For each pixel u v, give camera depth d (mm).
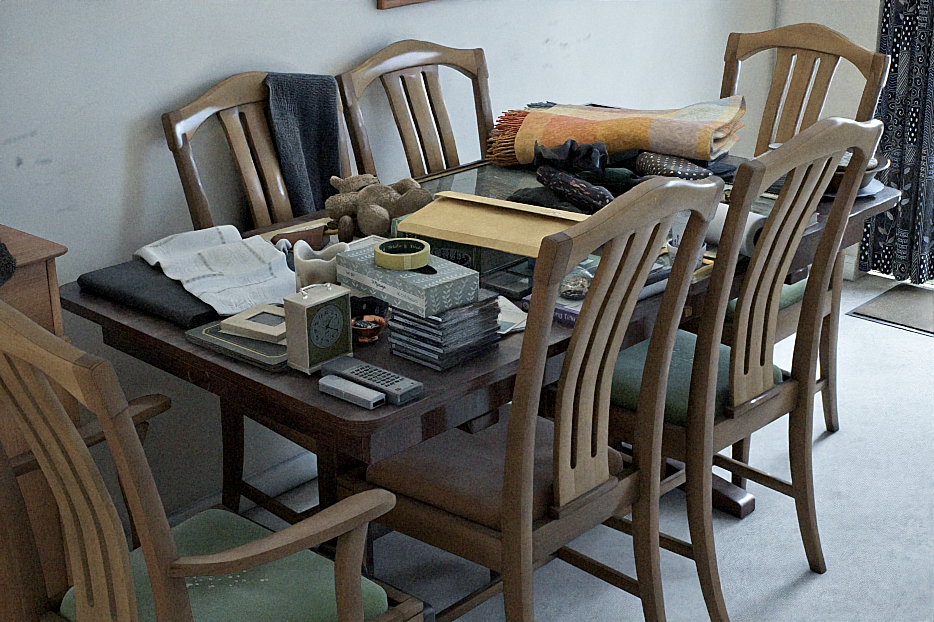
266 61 3199
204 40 3056
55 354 1754
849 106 4769
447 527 2532
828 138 2645
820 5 4737
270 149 3142
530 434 2353
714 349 2741
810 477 3138
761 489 3534
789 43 3648
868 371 4205
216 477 3373
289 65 3253
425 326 2330
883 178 4810
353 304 2500
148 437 3188
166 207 3080
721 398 2935
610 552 3261
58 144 2841
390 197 2990
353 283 2426
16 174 2785
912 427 3851
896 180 4766
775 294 2907
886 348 4367
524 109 3570
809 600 3066
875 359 4288
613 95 4242
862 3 4639
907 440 3778
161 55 2980
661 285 2657
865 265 4911
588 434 2545
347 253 2447
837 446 3749
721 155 3289
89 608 2140
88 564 2104
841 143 2696
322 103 3227
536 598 3085
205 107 3026
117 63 2903
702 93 4615
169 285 2646
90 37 2841
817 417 3916
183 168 2980
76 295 2686
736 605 3051
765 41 3692
